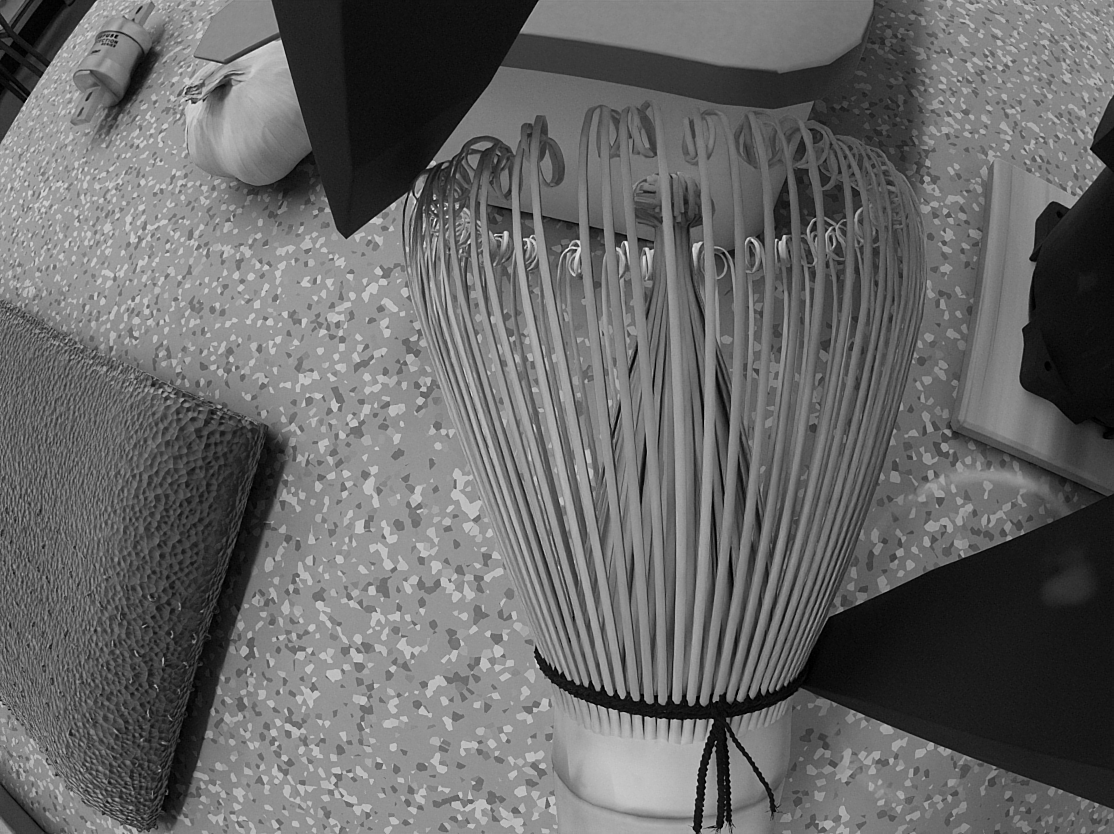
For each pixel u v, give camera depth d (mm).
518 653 163
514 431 63
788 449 164
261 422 190
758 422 55
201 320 203
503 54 62
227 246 208
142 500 158
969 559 69
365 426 184
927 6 189
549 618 69
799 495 161
